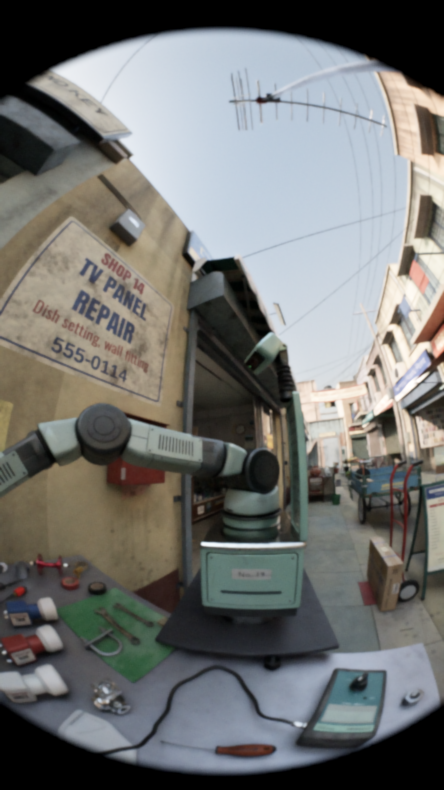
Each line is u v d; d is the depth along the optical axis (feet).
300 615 0.926
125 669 0.420
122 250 3.229
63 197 1.767
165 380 4.197
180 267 5.275
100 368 2.780
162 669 0.490
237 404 19.235
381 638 1.336
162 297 4.384
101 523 2.295
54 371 2.089
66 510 1.900
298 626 0.808
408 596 1.996
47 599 0.688
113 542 2.359
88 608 0.903
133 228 3.173
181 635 0.772
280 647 0.635
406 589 2.110
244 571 0.970
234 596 0.917
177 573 3.307
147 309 3.882
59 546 1.637
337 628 2.075
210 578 0.981
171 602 2.878
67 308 2.256
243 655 0.611
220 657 0.640
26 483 1.538
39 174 1.139
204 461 1.308
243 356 8.035
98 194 2.434
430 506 2.868
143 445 1.123
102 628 0.706
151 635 0.791
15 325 1.573
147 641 0.721
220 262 5.361
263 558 0.983
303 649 0.579
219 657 0.640
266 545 1.011
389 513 8.252
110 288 2.996
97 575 1.457
